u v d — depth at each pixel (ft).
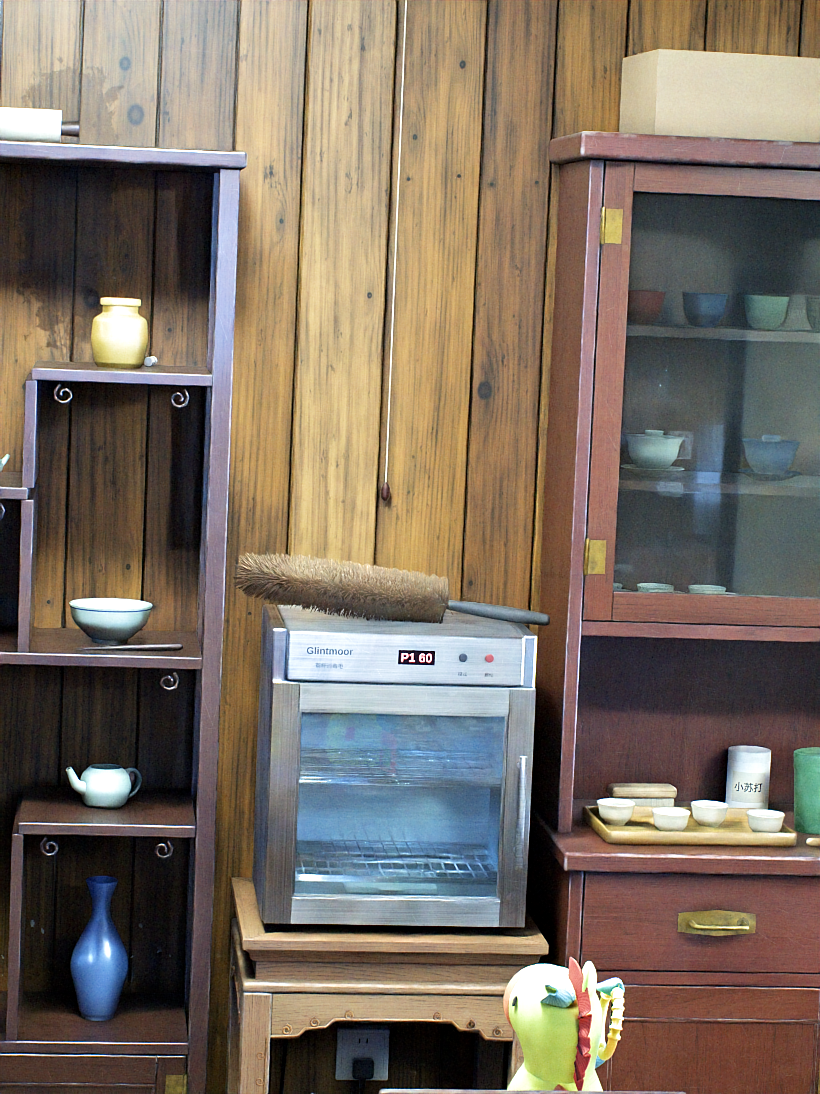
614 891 13.954
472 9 14.898
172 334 14.904
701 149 13.962
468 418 15.129
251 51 14.795
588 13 14.963
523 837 13.791
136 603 14.587
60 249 14.789
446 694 13.813
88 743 15.083
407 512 15.140
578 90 15.000
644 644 15.211
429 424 15.103
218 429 13.897
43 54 14.677
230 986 14.985
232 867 15.238
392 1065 15.450
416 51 14.889
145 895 15.203
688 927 14.011
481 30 14.914
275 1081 15.309
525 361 15.124
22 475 13.833
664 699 15.255
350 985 13.802
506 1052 15.513
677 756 15.296
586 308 14.065
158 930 15.230
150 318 14.914
